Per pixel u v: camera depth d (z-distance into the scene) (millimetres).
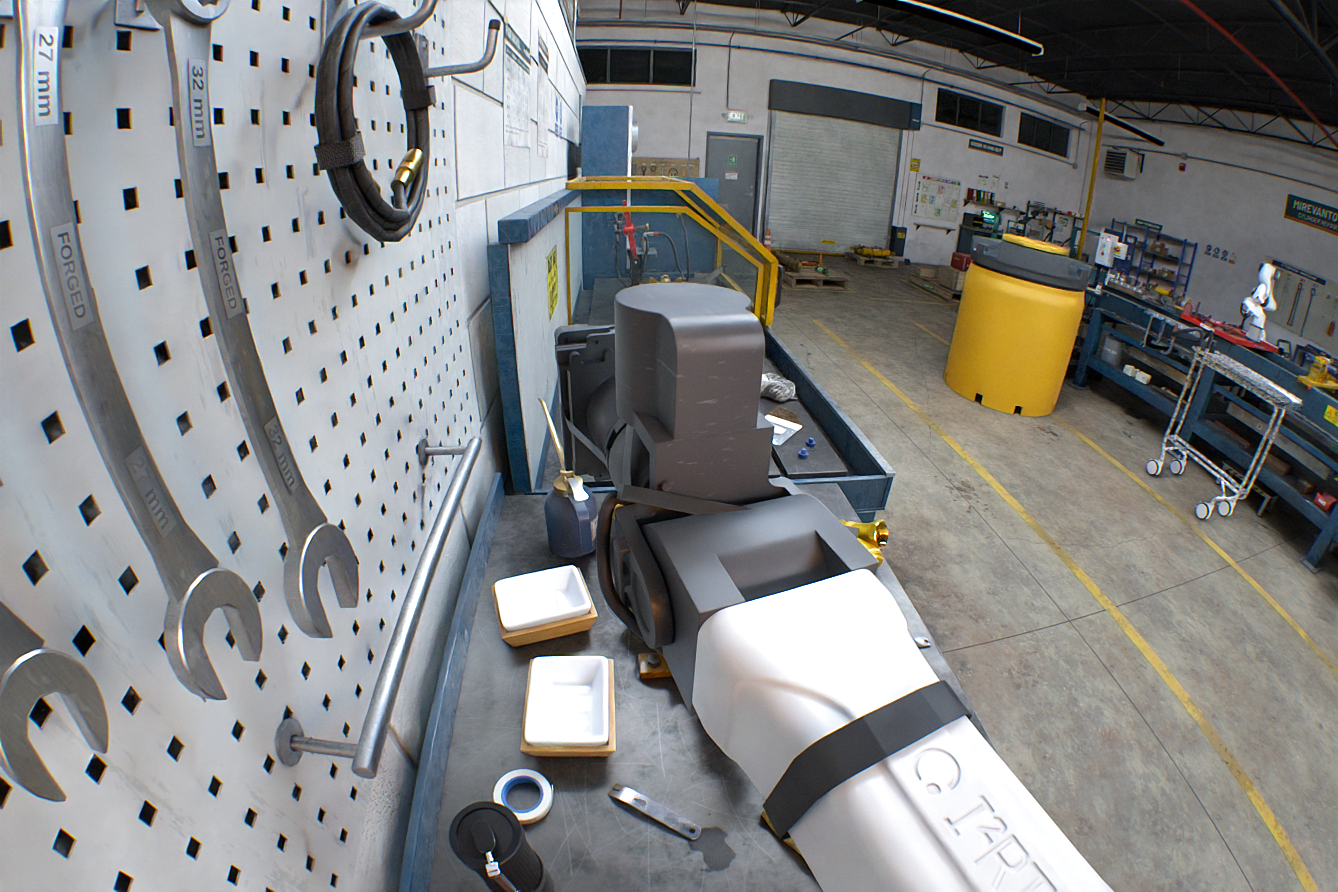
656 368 207
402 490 503
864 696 126
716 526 189
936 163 8861
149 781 128
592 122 2443
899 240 9385
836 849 107
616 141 2510
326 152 251
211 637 200
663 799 471
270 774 221
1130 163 7414
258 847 186
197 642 146
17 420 93
